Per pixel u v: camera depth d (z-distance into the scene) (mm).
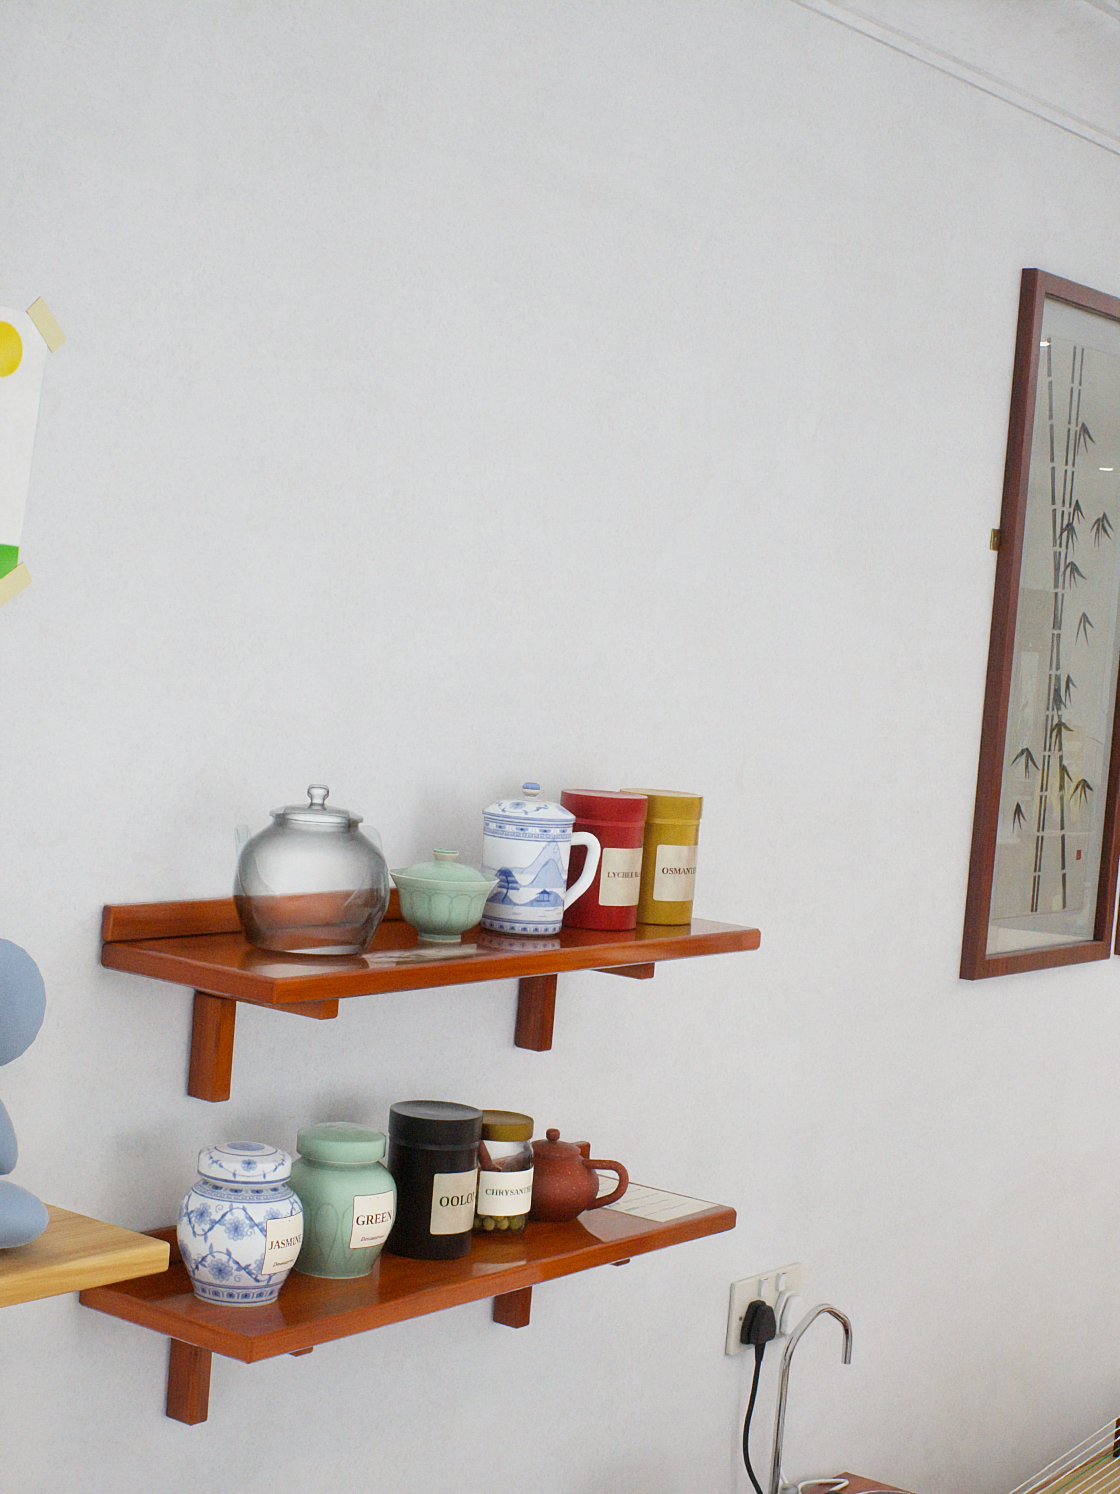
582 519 2434
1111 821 3465
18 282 1843
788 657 2766
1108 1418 3721
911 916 3057
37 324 1859
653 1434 2705
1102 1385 3689
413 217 2190
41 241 1856
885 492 2902
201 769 2048
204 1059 2054
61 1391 1990
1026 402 3119
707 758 2655
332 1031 2212
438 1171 2131
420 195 2194
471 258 2259
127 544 1957
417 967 1987
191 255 1980
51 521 1892
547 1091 2482
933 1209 3185
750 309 2635
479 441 2294
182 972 1914
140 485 1962
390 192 2162
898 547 2939
